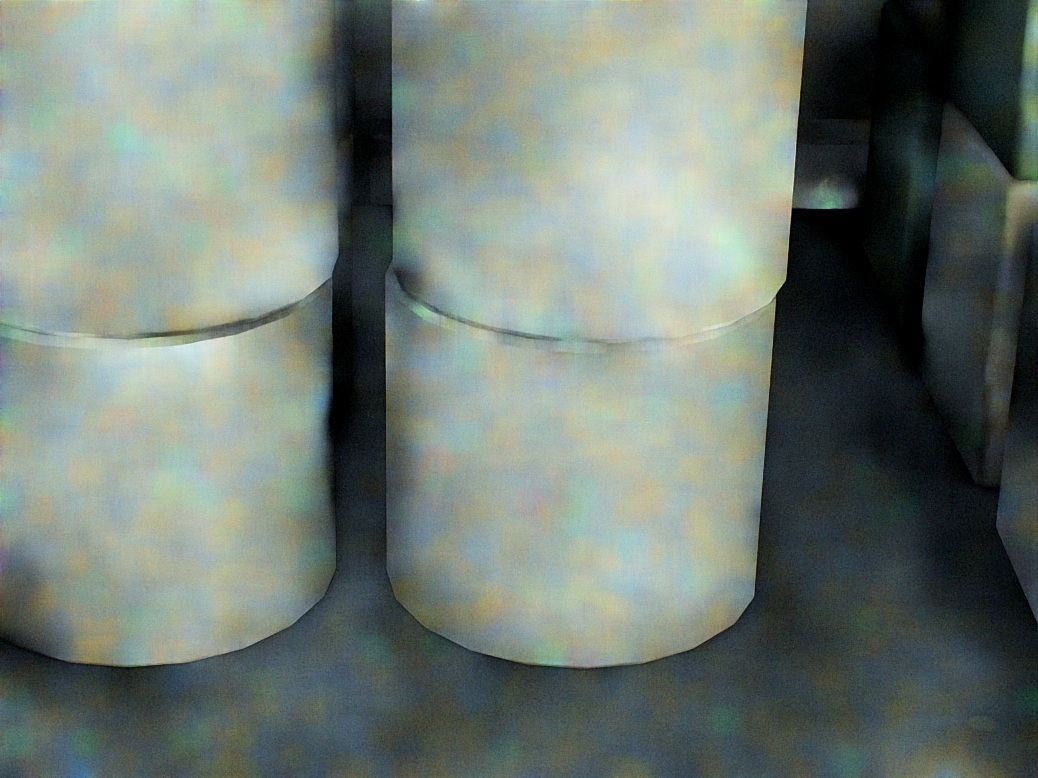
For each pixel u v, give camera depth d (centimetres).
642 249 56.5
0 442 59.2
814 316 85.2
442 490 60.9
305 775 56.7
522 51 54.7
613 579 60.4
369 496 70.9
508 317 57.7
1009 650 63.0
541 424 58.5
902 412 77.4
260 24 55.4
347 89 71.6
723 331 58.9
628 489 59.4
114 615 60.4
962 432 73.3
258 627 62.2
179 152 55.3
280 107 56.7
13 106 54.9
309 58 57.4
